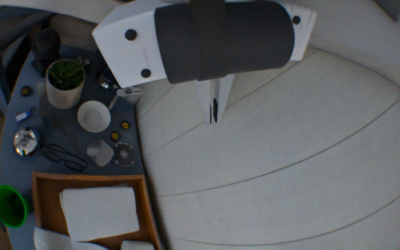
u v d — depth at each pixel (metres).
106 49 0.066
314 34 0.140
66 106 0.345
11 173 0.164
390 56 0.053
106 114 0.436
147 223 0.349
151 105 0.482
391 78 0.065
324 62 0.159
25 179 0.192
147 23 0.061
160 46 0.056
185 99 0.369
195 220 0.303
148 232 0.341
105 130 0.428
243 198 0.235
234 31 0.055
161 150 0.418
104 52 0.067
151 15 0.058
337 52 0.133
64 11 0.269
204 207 0.292
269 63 0.069
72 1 0.256
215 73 0.069
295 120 0.192
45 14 0.468
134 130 0.505
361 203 0.088
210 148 0.301
